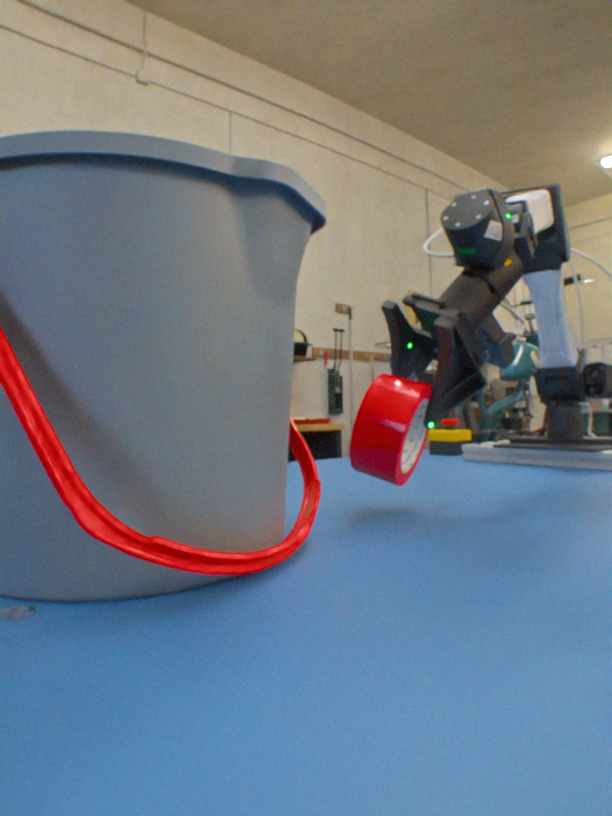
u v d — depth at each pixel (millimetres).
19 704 170
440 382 511
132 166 274
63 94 2866
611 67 3784
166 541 249
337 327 4169
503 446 907
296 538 353
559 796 128
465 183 5510
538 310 825
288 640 227
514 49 3609
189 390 291
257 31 3448
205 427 298
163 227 281
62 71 2864
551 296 799
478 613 252
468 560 344
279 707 172
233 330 311
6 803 127
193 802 127
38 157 266
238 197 309
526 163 5452
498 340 576
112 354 272
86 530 223
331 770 139
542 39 3496
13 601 264
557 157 5281
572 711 164
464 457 993
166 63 3302
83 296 268
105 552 270
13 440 267
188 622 247
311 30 3446
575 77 3915
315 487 440
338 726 161
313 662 206
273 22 3361
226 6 3202
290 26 3403
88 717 163
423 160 5045
